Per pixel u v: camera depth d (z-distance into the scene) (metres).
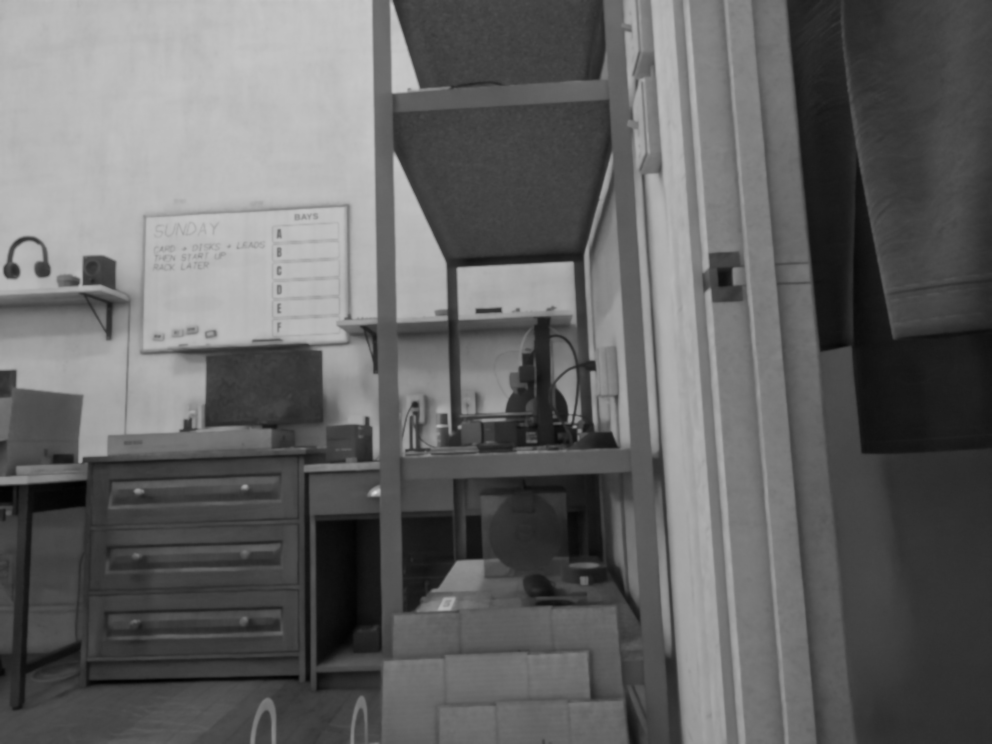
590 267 2.249
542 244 2.149
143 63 3.128
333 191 3.012
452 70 1.757
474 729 1.042
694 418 0.859
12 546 2.896
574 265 2.266
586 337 2.236
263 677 2.391
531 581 1.579
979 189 0.637
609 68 1.214
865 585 1.291
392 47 3.078
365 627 2.444
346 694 2.189
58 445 2.471
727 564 0.784
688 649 1.008
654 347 1.175
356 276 2.962
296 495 2.399
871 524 1.303
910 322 0.676
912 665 1.270
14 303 2.950
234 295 2.967
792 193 0.815
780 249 0.808
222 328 2.952
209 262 2.990
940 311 0.653
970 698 1.259
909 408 0.823
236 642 2.350
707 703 0.837
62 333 2.995
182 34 3.136
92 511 2.427
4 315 3.018
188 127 3.080
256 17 3.128
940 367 0.813
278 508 2.397
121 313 2.993
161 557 2.397
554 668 1.084
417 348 2.912
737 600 0.764
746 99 0.819
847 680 0.749
